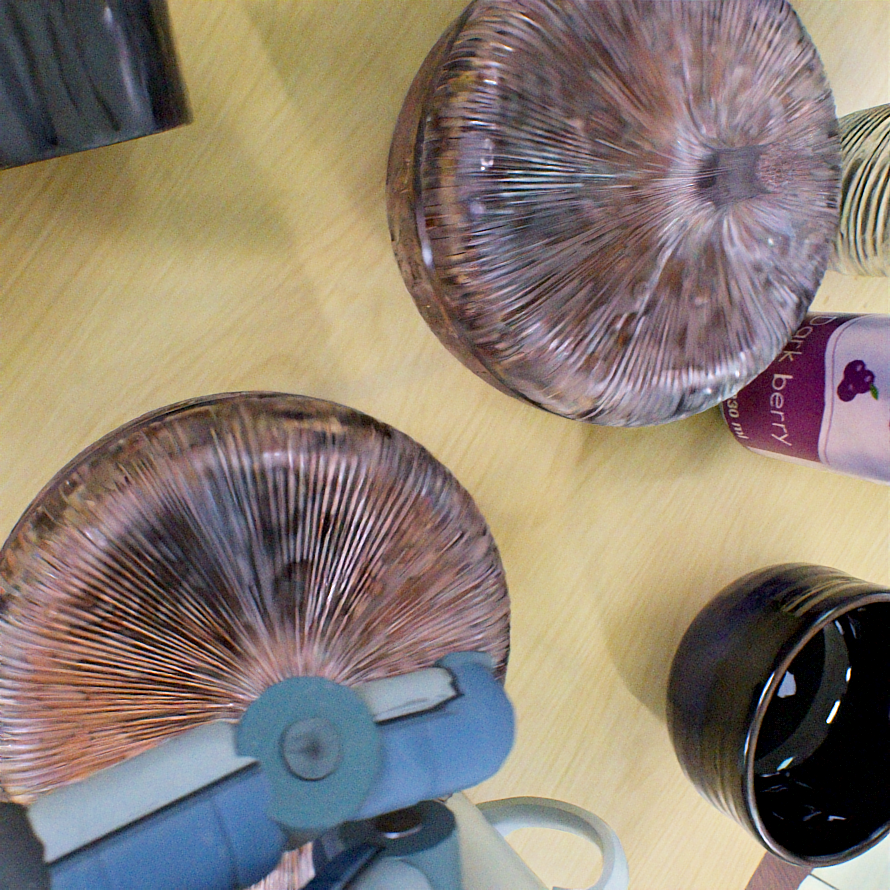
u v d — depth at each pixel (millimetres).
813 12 374
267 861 91
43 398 273
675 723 364
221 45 278
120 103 210
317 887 97
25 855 80
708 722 346
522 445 348
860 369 311
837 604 335
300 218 297
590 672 381
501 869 286
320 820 91
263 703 96
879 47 392
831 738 411
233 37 279
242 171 287
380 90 302
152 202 277
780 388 342
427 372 326
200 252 286
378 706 102
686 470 385
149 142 274
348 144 300
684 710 357
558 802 333
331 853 118
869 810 378
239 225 289
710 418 386
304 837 95
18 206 262
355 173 303
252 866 90
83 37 201
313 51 290
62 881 80
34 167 262
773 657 329
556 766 382
